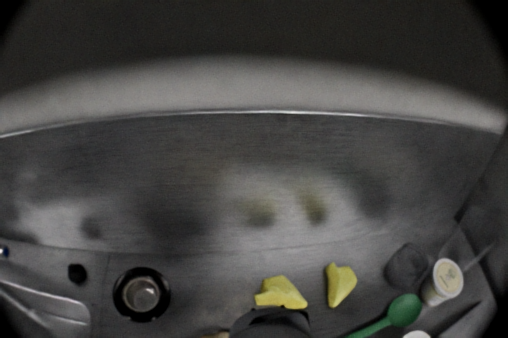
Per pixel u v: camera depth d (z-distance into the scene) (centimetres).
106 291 39.5
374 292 42.5
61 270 40.5
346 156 36.2
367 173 39.1
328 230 48.4
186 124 29.9
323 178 38.6
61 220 38.6
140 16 21.6
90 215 38.4
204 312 39.4
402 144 35.9
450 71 28.6
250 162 34.9
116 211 38.3
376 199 44.1
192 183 36.2
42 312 44.2
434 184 44.4
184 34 23.9
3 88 21.7
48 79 23.5
